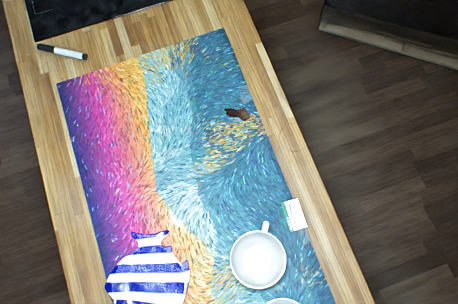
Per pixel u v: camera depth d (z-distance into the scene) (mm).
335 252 939
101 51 1098
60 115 1045
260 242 923
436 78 2077
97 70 1080
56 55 1096
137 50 1098
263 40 2150
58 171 1001
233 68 1079
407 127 2001
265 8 2208
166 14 1130
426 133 1990
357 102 2042
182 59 1088
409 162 1948
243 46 1099
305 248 941
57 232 958
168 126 1032
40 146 1021
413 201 1893
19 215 1891
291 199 975
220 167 1000
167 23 1122
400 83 2070
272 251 916
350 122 2011
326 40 2147
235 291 915
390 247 1834
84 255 942
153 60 1088
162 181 991
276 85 1064
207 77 1072
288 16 2192
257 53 1092
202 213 966
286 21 2183
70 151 1016
